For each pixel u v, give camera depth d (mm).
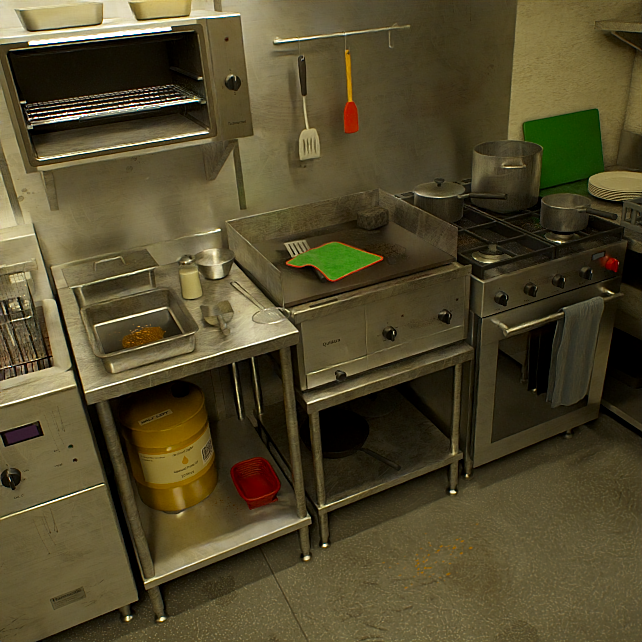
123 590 1918
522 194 2385
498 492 2435
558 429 2490
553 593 2040
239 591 2125
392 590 2089
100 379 1625
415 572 2144
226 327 1741
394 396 2670
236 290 2023
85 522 1763
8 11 1767
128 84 1930
